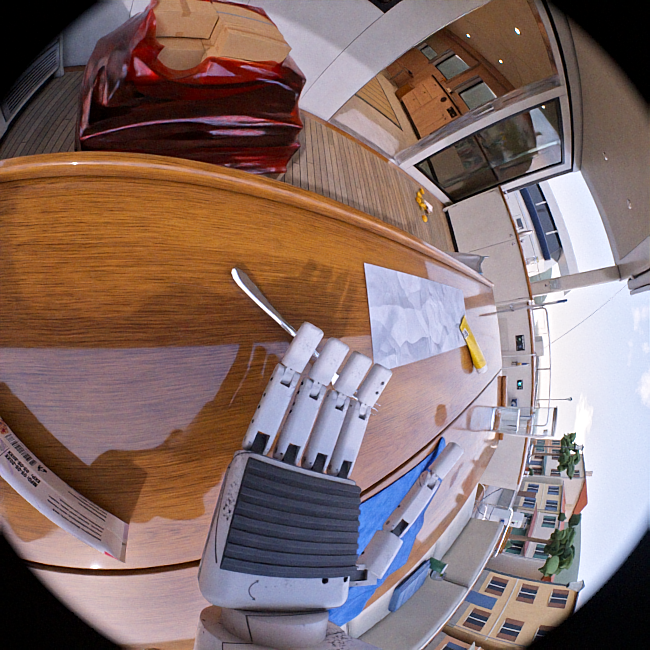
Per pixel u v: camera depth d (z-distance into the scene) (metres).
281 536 0.072
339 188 1.344
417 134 2.686
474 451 0.483
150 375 0.127
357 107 1.775
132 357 0.121
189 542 0.107
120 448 0.101
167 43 0.261
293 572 0.059
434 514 0.332
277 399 0.121
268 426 0.114
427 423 0.323
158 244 0.141
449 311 0.424
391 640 0.327
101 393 0.102
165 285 0.143
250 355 0.177
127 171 0.115
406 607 0.559
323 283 0.234
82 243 0.102
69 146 0.392
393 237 0.316
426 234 2.044
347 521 0.091
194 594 0.084
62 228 0.089
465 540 0.997
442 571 0.663
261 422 0.113
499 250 2.012
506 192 1.972
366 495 0.226
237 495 0.079
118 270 0.121
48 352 0.079
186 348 0.147
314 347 0.133
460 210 2.355
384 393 0.267
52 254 0.084
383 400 0.264
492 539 0.873
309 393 0.131
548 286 1.845
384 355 0.276
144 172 0.124
